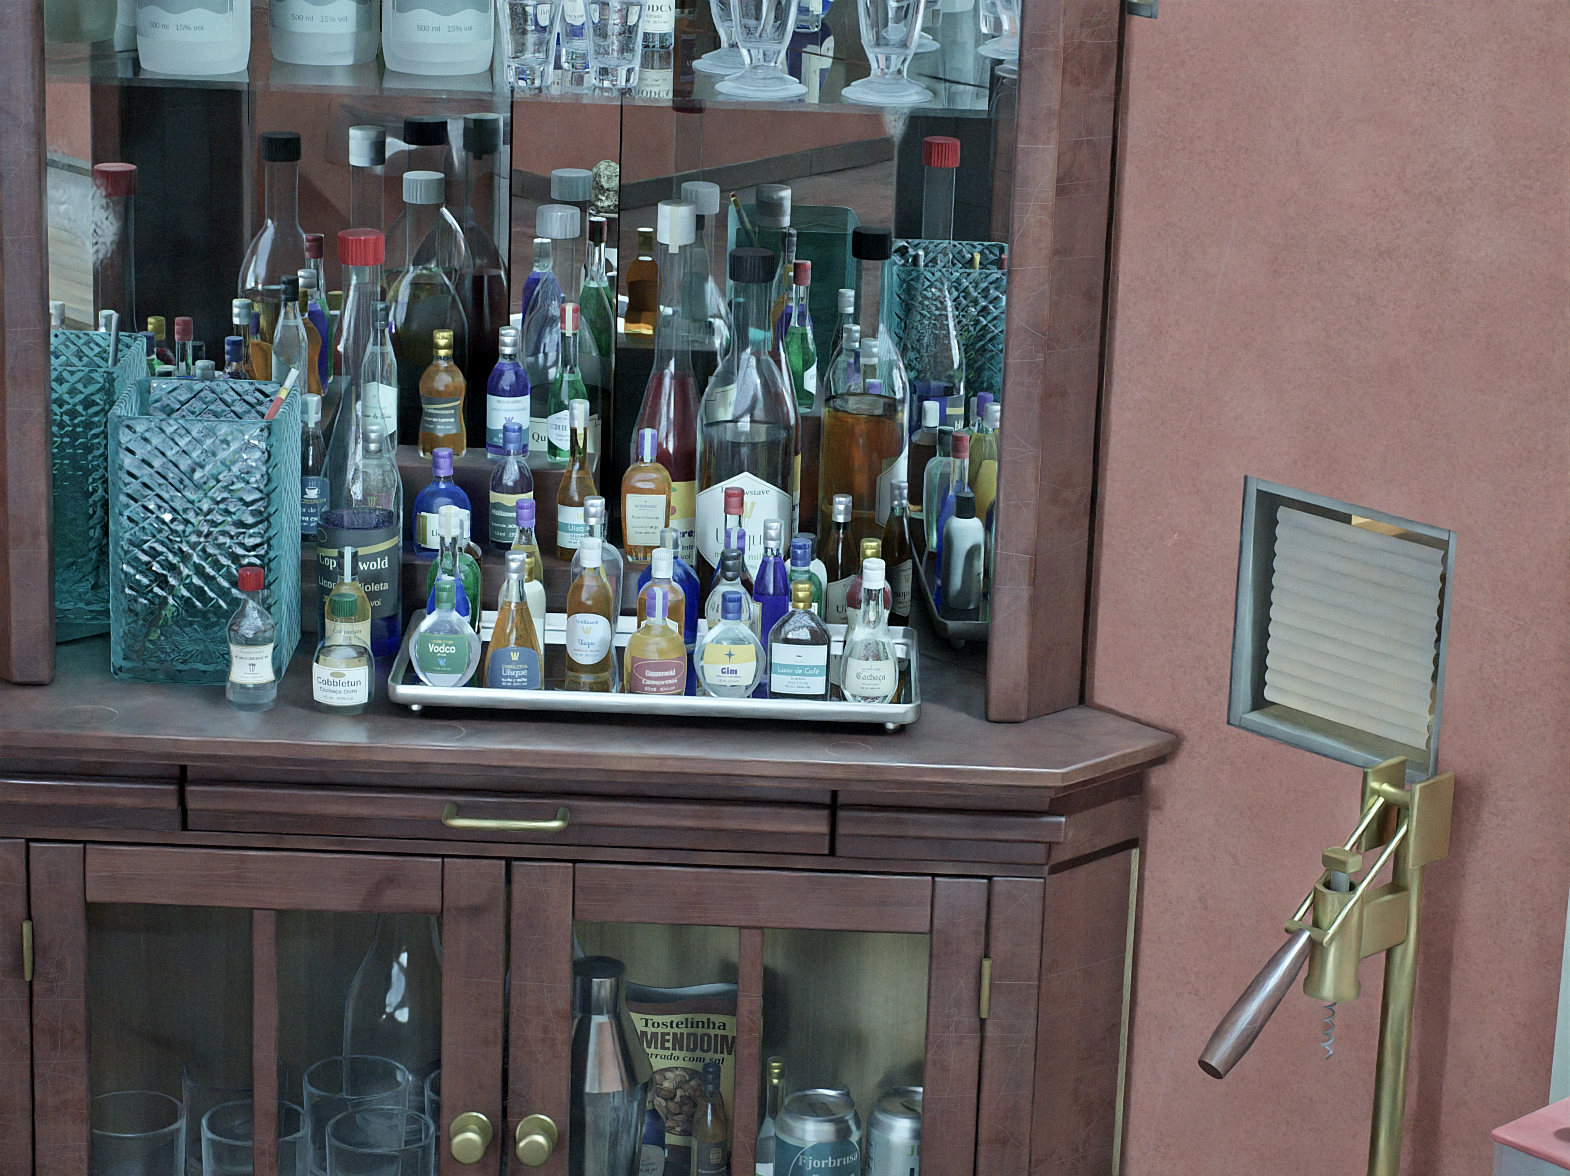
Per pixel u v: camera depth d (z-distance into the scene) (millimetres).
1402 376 2696
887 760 2809
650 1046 3173
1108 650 2935
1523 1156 2738
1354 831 2675
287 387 2949
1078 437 2872
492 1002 2902
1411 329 2683
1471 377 2654
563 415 3070
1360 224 2699
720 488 3018
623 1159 3005
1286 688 2839
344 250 2900
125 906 3104
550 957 2891
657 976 3348
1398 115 2660
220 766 2850
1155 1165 2993
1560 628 2638
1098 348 2865
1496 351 2636
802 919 2879
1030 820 2838
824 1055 3213
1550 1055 2706
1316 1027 2853
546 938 2887
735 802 2843
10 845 2874
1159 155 2816
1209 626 2860
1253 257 2771
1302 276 2743
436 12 2844
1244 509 2822
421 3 2843
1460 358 2658
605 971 2979
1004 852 2857
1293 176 2733
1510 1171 2749
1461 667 2703
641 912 2880
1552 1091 2705
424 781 2850
